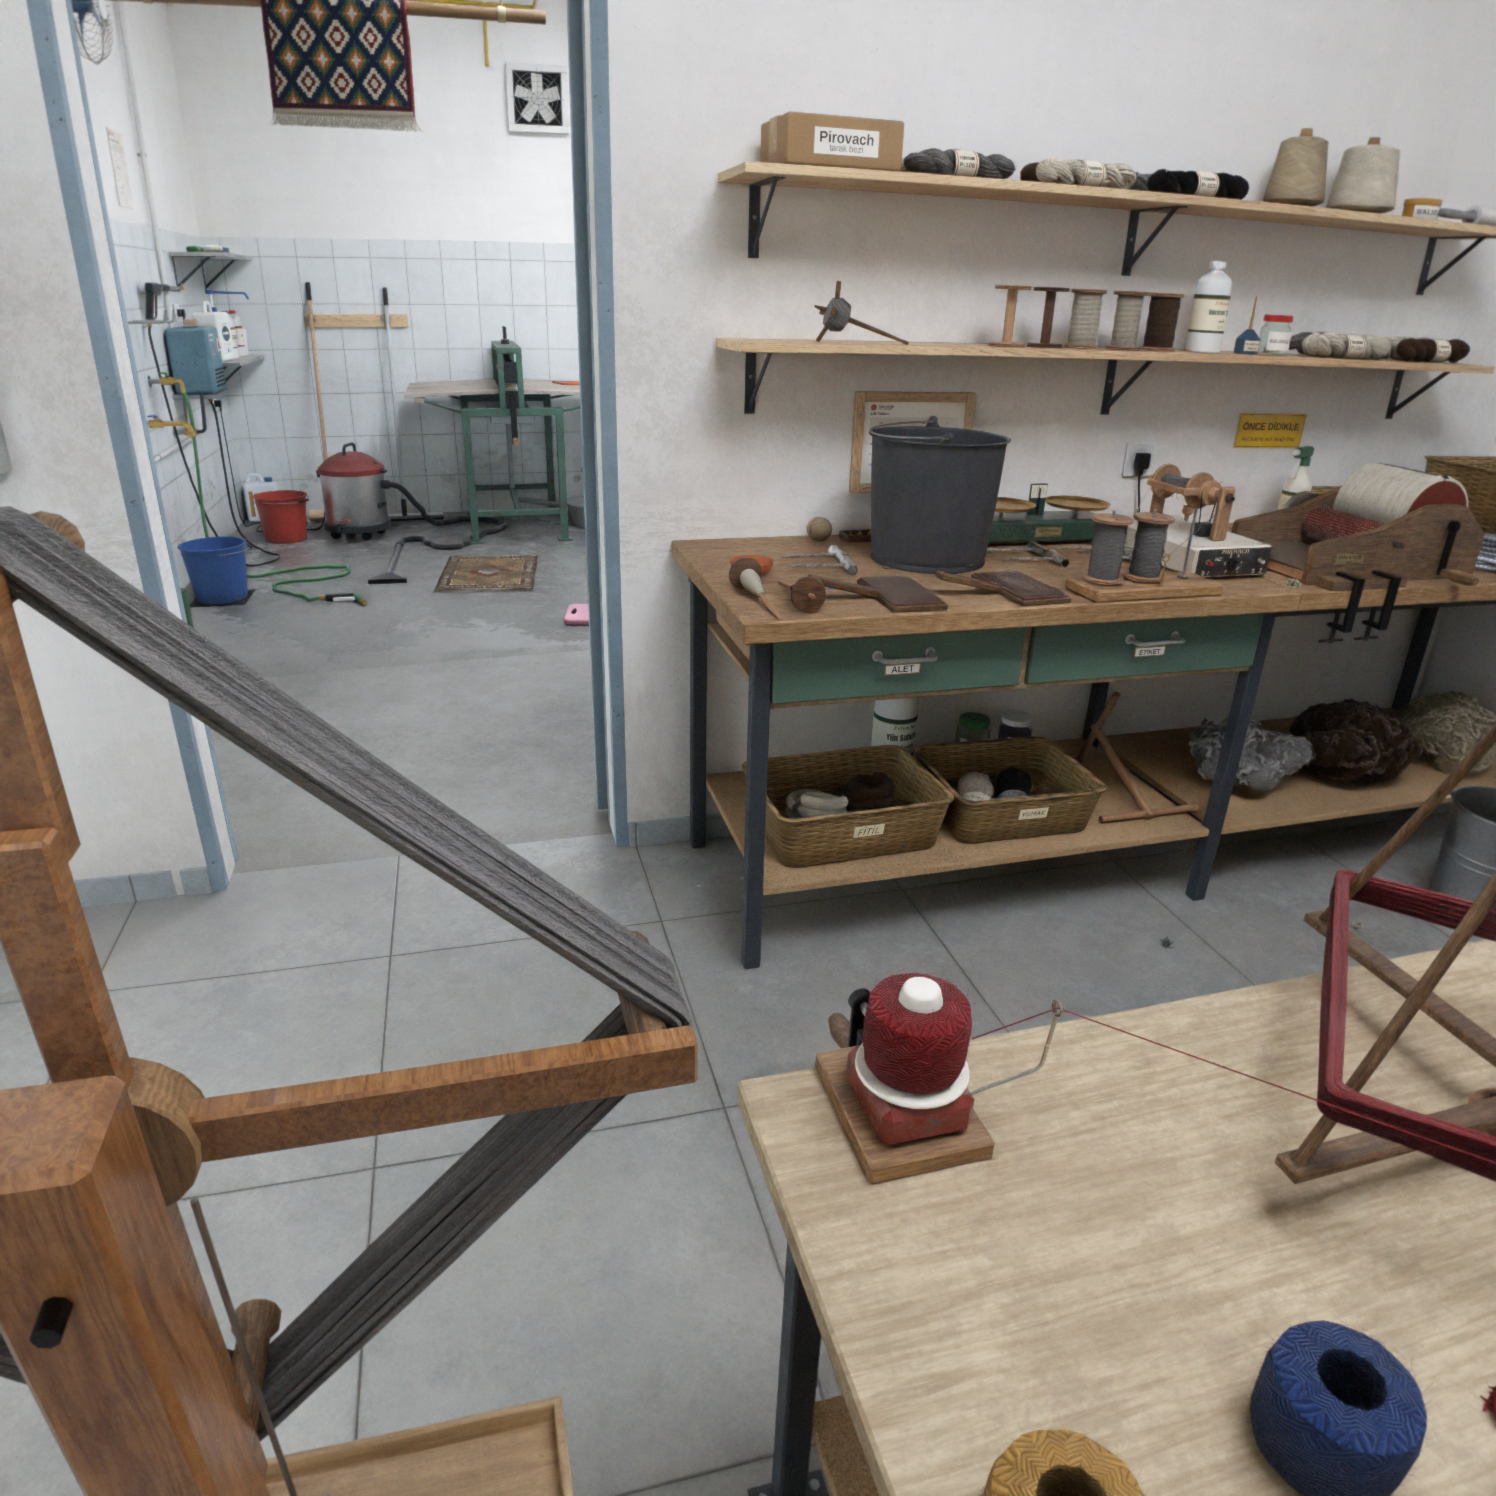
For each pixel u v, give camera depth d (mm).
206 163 5234
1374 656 3028
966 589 1974
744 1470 1209
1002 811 2218
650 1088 529
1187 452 2561
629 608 2341
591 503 2403
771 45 1935
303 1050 1872
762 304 2137
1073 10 2048
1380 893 1075
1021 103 2101
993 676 1990
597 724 2645
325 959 2130
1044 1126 929
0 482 1893
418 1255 592
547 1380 1308
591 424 2327
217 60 5058
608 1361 1336
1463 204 2473
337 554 5253
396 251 5647
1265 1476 641
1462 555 2173
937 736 2719
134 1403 420
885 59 1998
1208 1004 1097
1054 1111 947
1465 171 2436
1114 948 2238
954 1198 852
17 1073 1784
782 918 2319
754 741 1913
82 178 1758
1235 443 2583
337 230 5532
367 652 3864
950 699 2681
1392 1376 629
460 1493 847
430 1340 1354
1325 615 2908
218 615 4236
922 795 2295
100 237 1838
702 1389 1304
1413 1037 1049
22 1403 1240
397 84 3503
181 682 410
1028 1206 845
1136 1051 1026
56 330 1816
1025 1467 579
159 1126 454
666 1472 1205
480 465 6257
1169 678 2849
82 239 1768
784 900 2388
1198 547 2060
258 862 2480
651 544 2292
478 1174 604
